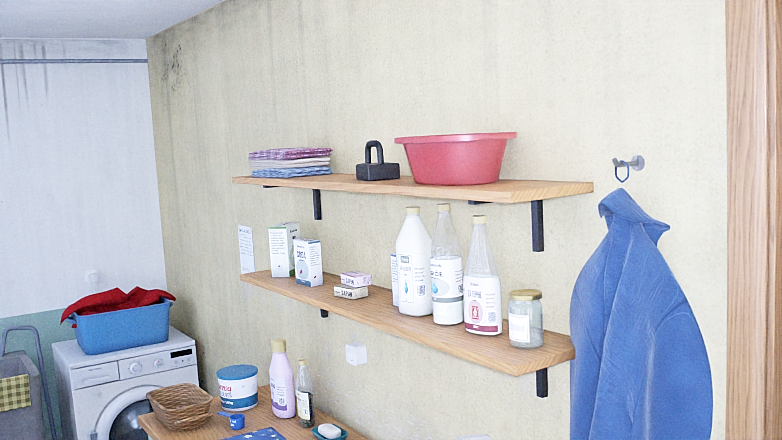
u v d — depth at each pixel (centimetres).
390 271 223.6
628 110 145.3
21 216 376.7
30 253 380.2
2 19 316.6
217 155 332.2
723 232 131.0
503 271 181.3
